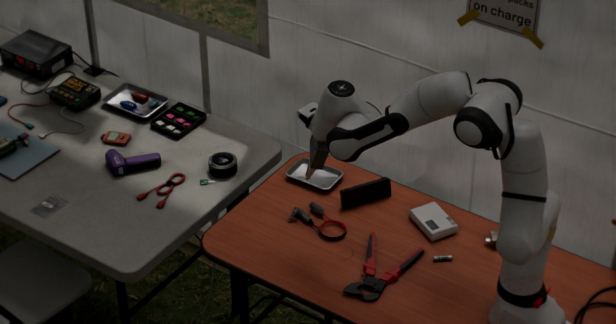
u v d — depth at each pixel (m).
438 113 2.923
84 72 4.208
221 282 4.421
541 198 2.910
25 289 3.741
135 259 3.419
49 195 3.655
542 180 2.896
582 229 3.406
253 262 3.406
